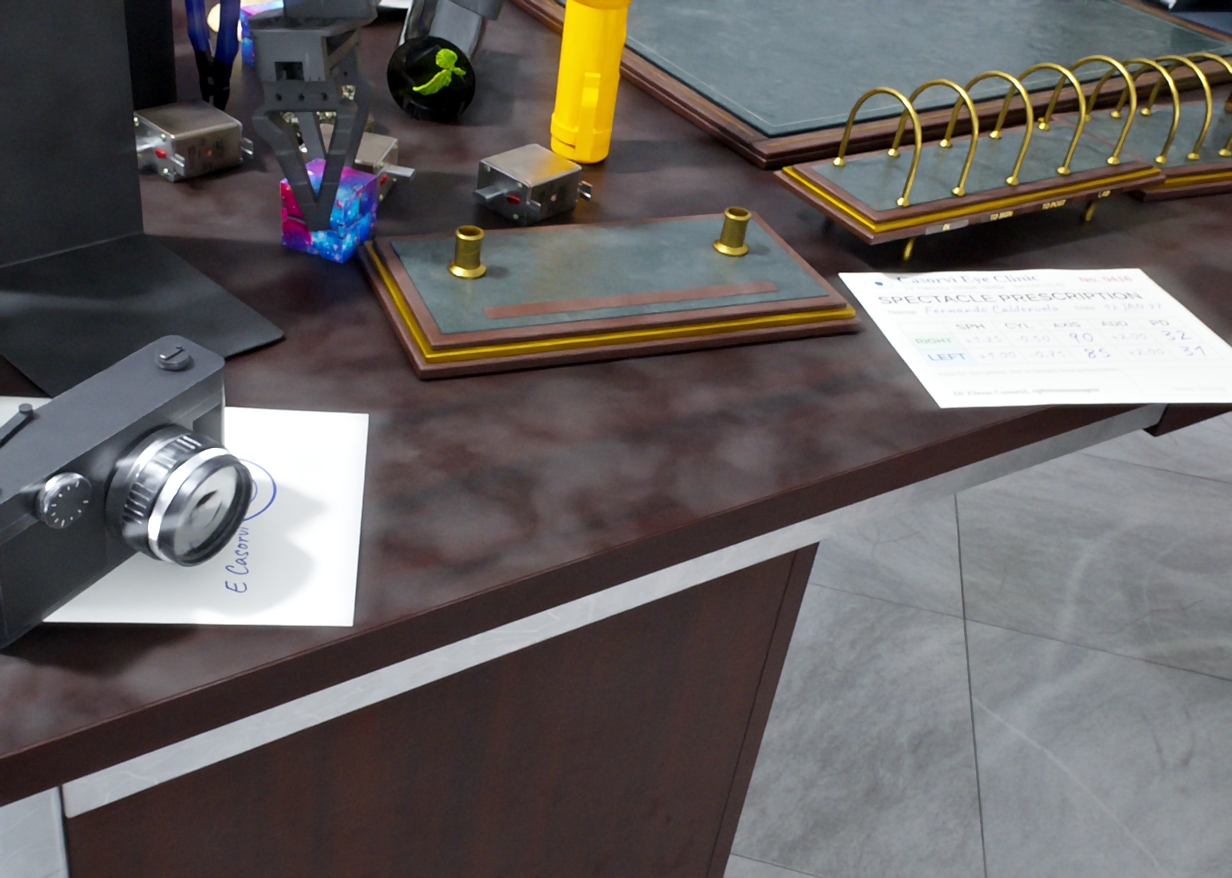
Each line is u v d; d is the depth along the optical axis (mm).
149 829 583
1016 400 741
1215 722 1640
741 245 808
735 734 830
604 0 864
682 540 621
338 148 726
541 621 638
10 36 667
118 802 564
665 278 773
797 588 773
